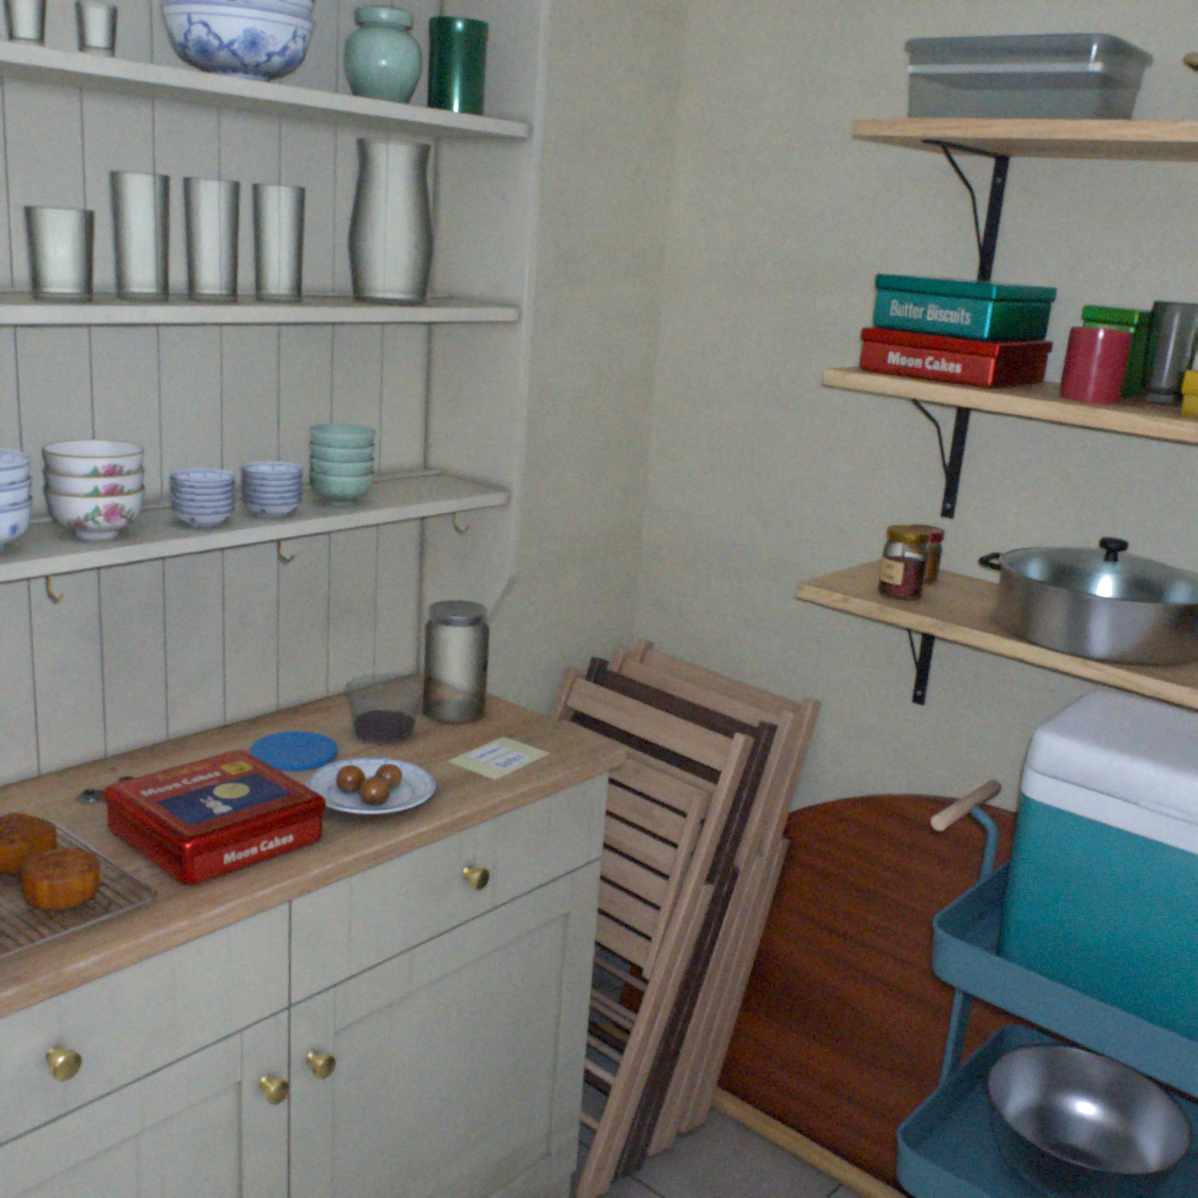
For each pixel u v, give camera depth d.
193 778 1.607
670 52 2.338
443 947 1.772
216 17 1.458
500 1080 1.964
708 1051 2.397
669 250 2.460
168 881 1.477
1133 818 1.499
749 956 2.419
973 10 2.001
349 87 1.819
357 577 2.053
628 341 2.446
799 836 2.411
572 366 2.342
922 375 1.883
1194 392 1.650
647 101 2.323
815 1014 2.400
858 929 2.337
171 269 1.680
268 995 1.543
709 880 2.274
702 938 2.279
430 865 1.710
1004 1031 1.994
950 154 1.871
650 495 2.593
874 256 2.182
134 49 1.572
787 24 2.215
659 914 2.230
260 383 1.826
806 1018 2.413
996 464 2.102
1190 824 1.459
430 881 1.718
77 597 1.691
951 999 2.225
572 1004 2.052
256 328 1.799
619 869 2.326
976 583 2.116
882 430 2.228
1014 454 2.079
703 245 2.407
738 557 2.475
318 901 1.569
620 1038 2.655
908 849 2.269
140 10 1.566
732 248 2.366
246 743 1.869
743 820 2.280
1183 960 1.496
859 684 2.345
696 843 2.233
